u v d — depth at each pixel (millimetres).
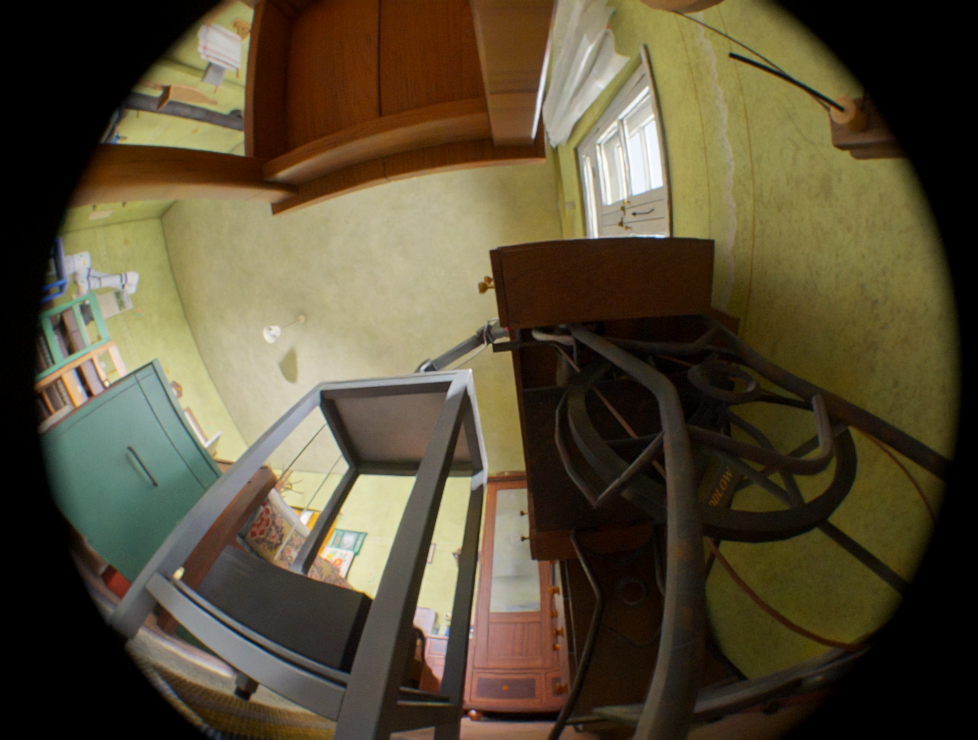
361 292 2342
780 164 220
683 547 94
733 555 417
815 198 185
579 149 1265
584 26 424
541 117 181
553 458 485
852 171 111
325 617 206
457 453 758
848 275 170
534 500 542
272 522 714
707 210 444
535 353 619
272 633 171
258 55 96
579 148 1259
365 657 144
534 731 537
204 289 2282
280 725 144
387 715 108
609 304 372
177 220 1818
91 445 189
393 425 724
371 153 184
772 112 183
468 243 2134
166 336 2128
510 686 918
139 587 112
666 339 586
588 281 359
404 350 2598
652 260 338
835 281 194
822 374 239
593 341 335
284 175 169
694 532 97
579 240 335
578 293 368
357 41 134
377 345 2583
